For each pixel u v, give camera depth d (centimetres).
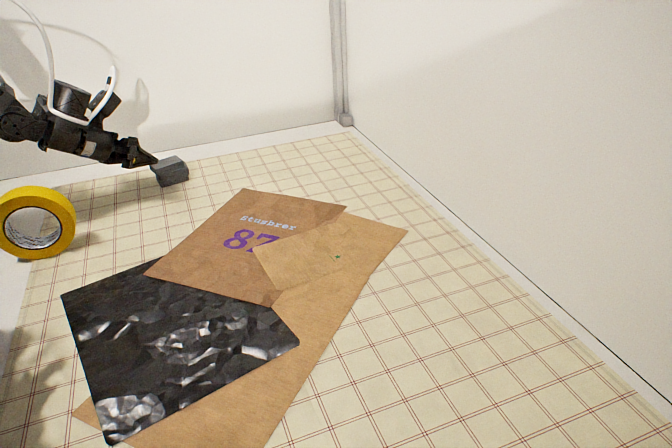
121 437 52.1
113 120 109.9
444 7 76.1
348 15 112.5
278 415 53.8
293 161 109.3
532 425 51.6
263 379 57.9
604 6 49.8
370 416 53.4
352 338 63.2
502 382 56.4
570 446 49.5
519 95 64.7
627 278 54.9
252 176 103.9
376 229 84.4
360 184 98.8
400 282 72.3
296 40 115.8
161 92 110.7
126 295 72.2
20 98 101.2
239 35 110.6
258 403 55.2
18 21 94.5
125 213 92.9
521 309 66.4
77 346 63.9
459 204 85.5
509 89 66.3
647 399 53.8
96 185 103.4
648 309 53.2
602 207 56.0
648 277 52.3
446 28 76.9
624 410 52.7
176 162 100.8
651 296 52.5
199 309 68.6
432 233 82.8
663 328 52.0
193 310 68.5
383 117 107.2
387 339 62.8
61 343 64.7
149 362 60.9
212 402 55.6
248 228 86.1
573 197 59.8
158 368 60.1
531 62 61.2
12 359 62.6
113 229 88.2
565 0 54.2
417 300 68.8
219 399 55.9
